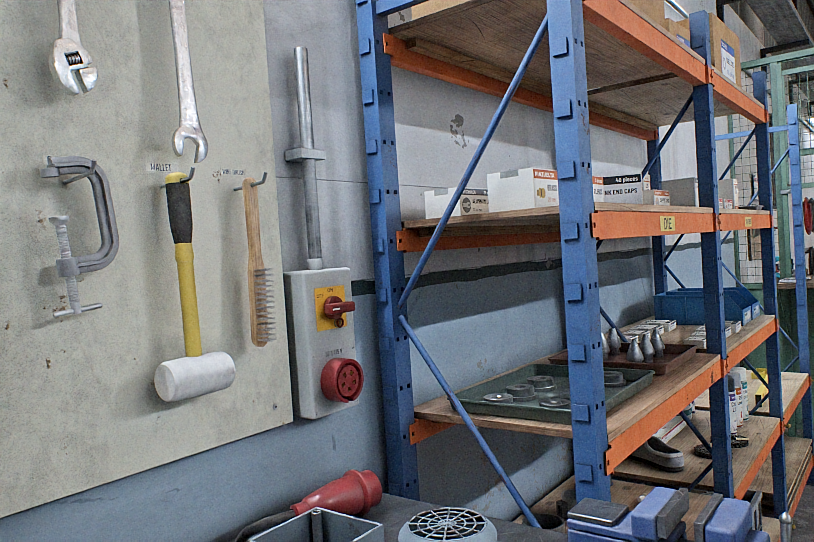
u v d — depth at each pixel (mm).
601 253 2385
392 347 1325
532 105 1900
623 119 2395
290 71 1204
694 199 1886
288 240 1186
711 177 1787
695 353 1823
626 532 798
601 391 1100
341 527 636
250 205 1026
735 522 730
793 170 3249
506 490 1779
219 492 1051
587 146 1088
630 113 2394
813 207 6919
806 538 2727
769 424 2454
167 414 950
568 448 2103
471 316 1669
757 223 2305
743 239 4429
